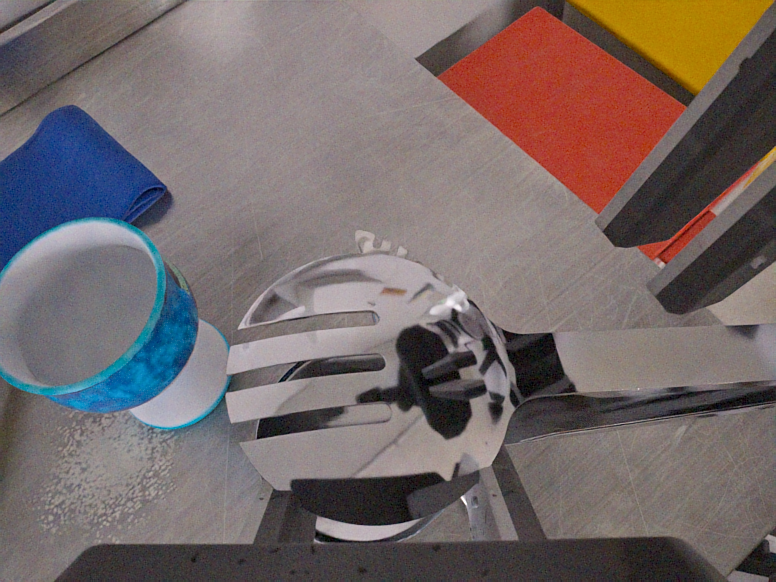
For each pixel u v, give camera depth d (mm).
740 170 117
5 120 571
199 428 424
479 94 880
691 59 868
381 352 135
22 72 557
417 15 937
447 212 476
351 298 144
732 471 375
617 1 930
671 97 844
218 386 423
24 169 527
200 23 598
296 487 125
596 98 856
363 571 83
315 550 87
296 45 570
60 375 358
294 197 497
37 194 515
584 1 937
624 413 192
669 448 385
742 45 94
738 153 109
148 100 561
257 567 84
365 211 484
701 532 363
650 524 368
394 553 87
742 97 96
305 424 196
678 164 108
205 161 523
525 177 482
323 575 83
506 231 463
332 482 125
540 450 393
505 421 139
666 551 85
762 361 162
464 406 135
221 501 401
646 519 369
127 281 387
